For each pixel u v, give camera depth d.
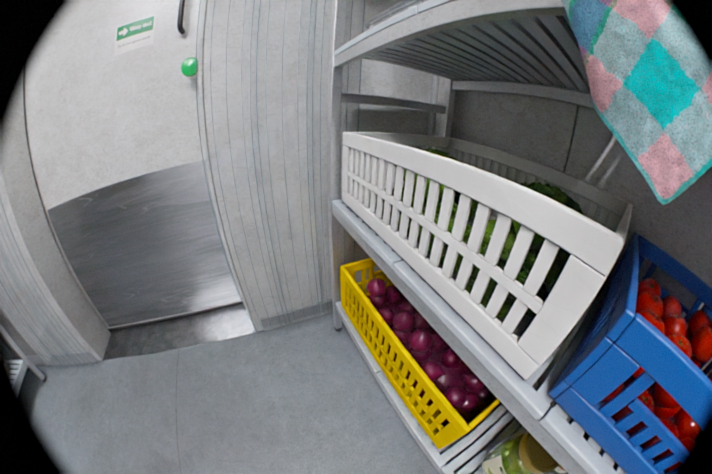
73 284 0.472
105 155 0.453
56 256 0.380
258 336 0.911
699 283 0.124
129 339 0.701
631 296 0.121
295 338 0.930
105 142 0.433
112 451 0.250
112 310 0.668
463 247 0.281
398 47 0.384
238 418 0.580
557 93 0.371
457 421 0.341
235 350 0.827
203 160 0.690
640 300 0.191
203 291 0.917
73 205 0.418
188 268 0.833
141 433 0.382
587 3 0.052
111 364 0.548
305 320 1.025
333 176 0.640
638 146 0.070
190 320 0.910
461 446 0.420
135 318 0.758
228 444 0.487
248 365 0.778
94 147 0.409
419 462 0.509
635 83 0.054
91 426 0.266
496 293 0.243
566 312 0.159
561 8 0.082
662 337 0.074
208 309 0.975
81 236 0.480
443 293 0.329
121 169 0.516
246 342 0.873
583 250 0.141
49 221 0.345
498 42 0.257
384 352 0.590
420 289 0.358
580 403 0.140
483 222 0.247
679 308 0.141
